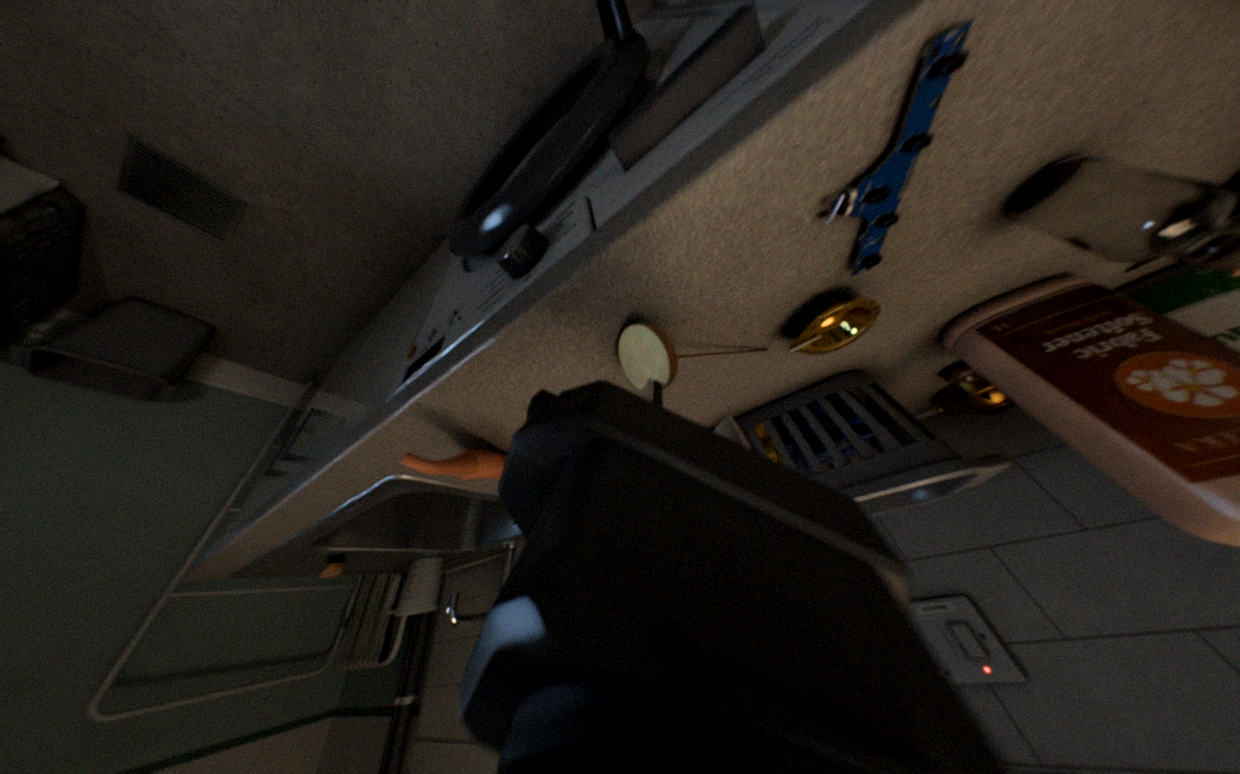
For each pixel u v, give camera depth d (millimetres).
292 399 1360
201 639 927
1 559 755
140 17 580
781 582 53
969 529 424
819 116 147
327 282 1046
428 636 975
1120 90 158
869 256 210
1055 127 168
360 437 319
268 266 975
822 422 371
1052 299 259
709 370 308
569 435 70
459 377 259
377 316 952
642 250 190
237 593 1018
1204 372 201
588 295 211
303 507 427
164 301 1013
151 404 1047
